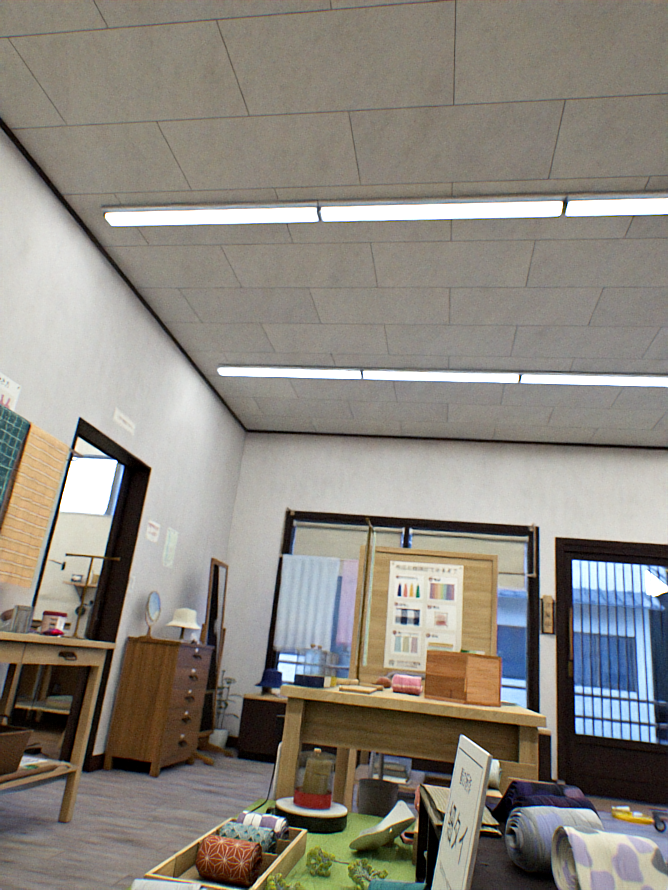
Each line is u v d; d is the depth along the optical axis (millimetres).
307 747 5104
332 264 3867
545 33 2363
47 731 5550
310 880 1145
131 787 3765
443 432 6340
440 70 2552
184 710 4508
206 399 5724
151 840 2790
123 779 3959
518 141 2846
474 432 6253
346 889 1119
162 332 4813
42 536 3246
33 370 3364
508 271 3752
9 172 3120
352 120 2831
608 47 2389
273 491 6583
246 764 4985
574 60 2452
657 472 6030
